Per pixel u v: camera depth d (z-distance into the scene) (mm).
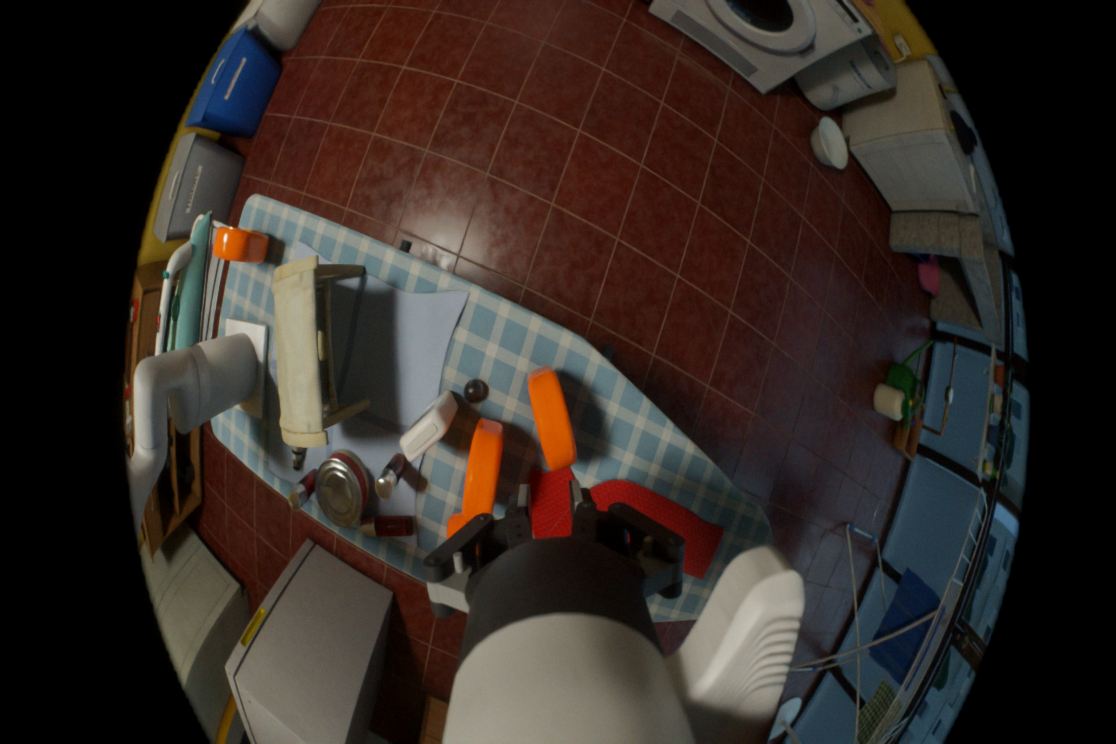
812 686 2035
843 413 1681
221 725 678
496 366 540
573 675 83
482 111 1254
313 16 979
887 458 1808
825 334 1595
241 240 349
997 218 670
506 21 1194
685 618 653
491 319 530
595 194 1365
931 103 679
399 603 1490
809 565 1795
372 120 1183
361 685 966
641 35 1276
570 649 92
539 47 1237
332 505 493
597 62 1278
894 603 1324
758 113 1391
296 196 1169
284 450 504
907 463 1852
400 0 1084
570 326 1426
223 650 975
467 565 194
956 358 1470
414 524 554
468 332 528
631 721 74
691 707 93
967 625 845
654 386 1503
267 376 483
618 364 1471
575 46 1254
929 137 782
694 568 632
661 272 1442
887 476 1833
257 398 472
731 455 1600
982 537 947
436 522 560
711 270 1468
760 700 95
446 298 515
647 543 193
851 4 541
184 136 461
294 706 699
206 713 531
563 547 139
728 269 1478
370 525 520
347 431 520
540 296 1395
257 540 1341
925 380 1795
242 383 422
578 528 199
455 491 558
